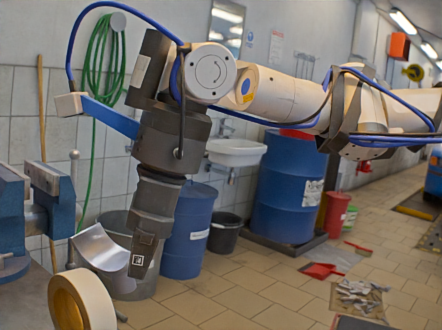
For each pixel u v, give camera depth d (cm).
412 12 481.1
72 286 47.1
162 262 256.4
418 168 926.3
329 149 57.5
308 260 313.4
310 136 324.5
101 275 223.6
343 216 363.9
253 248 325.2
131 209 47.6
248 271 282.5
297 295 254.7
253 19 312.5
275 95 51.6
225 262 292.6
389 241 377.9
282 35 348.7
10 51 175.8
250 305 236.3
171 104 47.5
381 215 468.3
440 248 369.1
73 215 76.7
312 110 54.0
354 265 312.0
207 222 256.2
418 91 57.4
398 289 273.8
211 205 254.8
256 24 317.0
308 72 401.4
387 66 606.5
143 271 48.7
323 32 409.0
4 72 176.1
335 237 367.7
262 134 360.4
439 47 674.6
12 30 173.6
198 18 266.4
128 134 49.2
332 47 433.0
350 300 246.8
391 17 540.6
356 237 379.9
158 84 47.9
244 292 251.5
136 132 49.3
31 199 203.8
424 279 293.9
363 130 52.8
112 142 237.5
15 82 181.9
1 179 63.9
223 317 219.8
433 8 434.8
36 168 73.5
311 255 323.4
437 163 519.5
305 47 385.9
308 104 53.7
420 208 522.9
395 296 262.5
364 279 287.2
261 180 337.8
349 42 467.5
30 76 187.3
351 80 56.3
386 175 739.3
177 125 46.6
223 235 299.4
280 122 56.4
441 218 485.4
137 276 48.8
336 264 310.1
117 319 202.8
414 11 473.3
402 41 561.7
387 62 594.4
